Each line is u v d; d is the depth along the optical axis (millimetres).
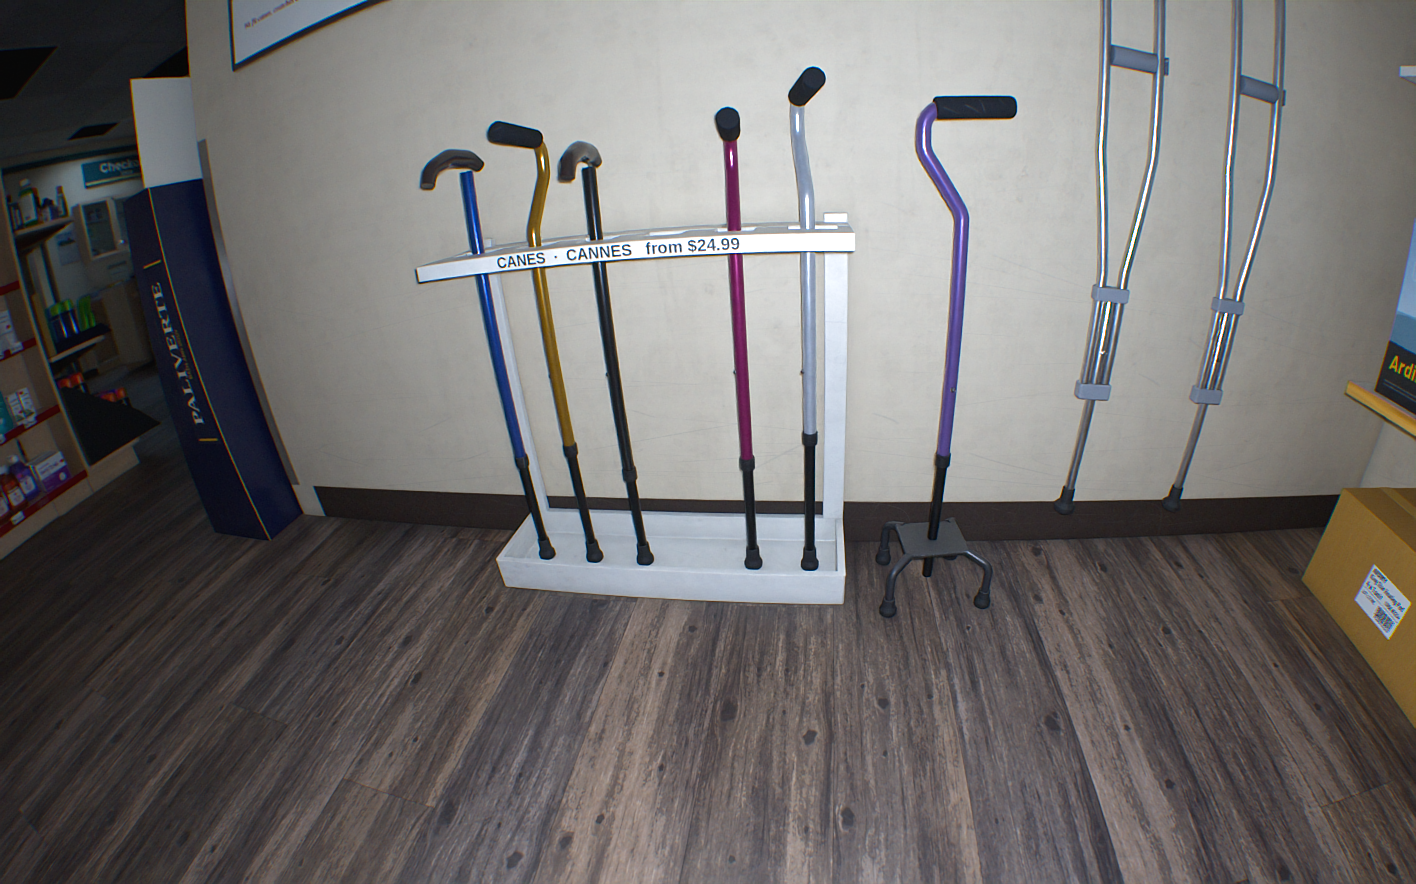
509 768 715
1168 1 643
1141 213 771
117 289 3352
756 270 953
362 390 1134
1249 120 709
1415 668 565
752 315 991
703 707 826
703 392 1068
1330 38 589
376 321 1052
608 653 929
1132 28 680
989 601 979
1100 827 580
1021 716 764
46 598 895
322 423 1189
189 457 1127
